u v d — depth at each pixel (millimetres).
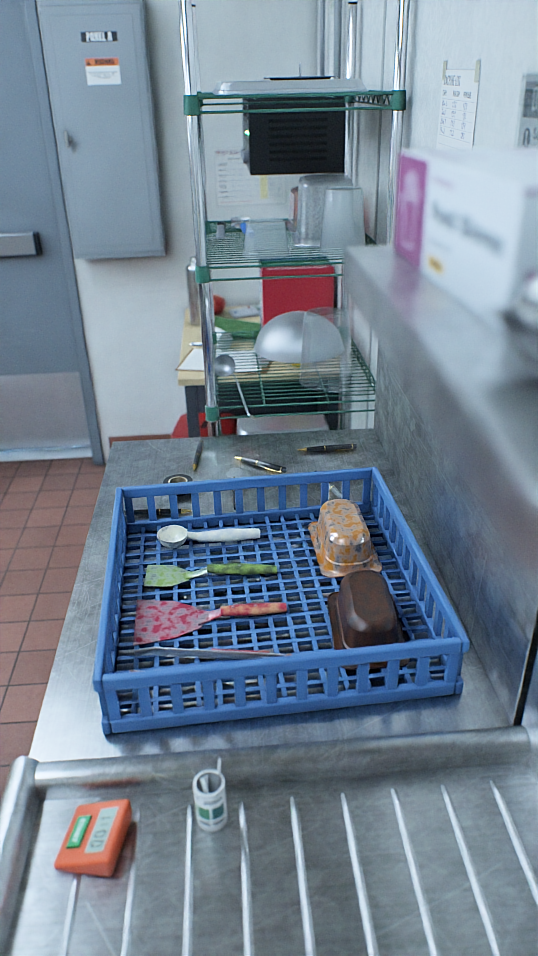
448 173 449
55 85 2588
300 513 1405
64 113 2633
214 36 2647
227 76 2715
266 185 2915
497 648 991
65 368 3412
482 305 415
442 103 1258
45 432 3563
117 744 940
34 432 3558
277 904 751
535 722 872
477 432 300
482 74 1067
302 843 812
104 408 3338
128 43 2540
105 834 793
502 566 956
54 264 3174
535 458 264
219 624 1126
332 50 2351
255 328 2807
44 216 3073
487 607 1023
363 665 954
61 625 2449
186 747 934
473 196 414
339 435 1736
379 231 1825
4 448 3588
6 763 1951
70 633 1133
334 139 2208
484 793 863
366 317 521
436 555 1272
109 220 2829
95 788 862
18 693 2177
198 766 867
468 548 1093
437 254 481
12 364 3382
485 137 1072
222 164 2865
